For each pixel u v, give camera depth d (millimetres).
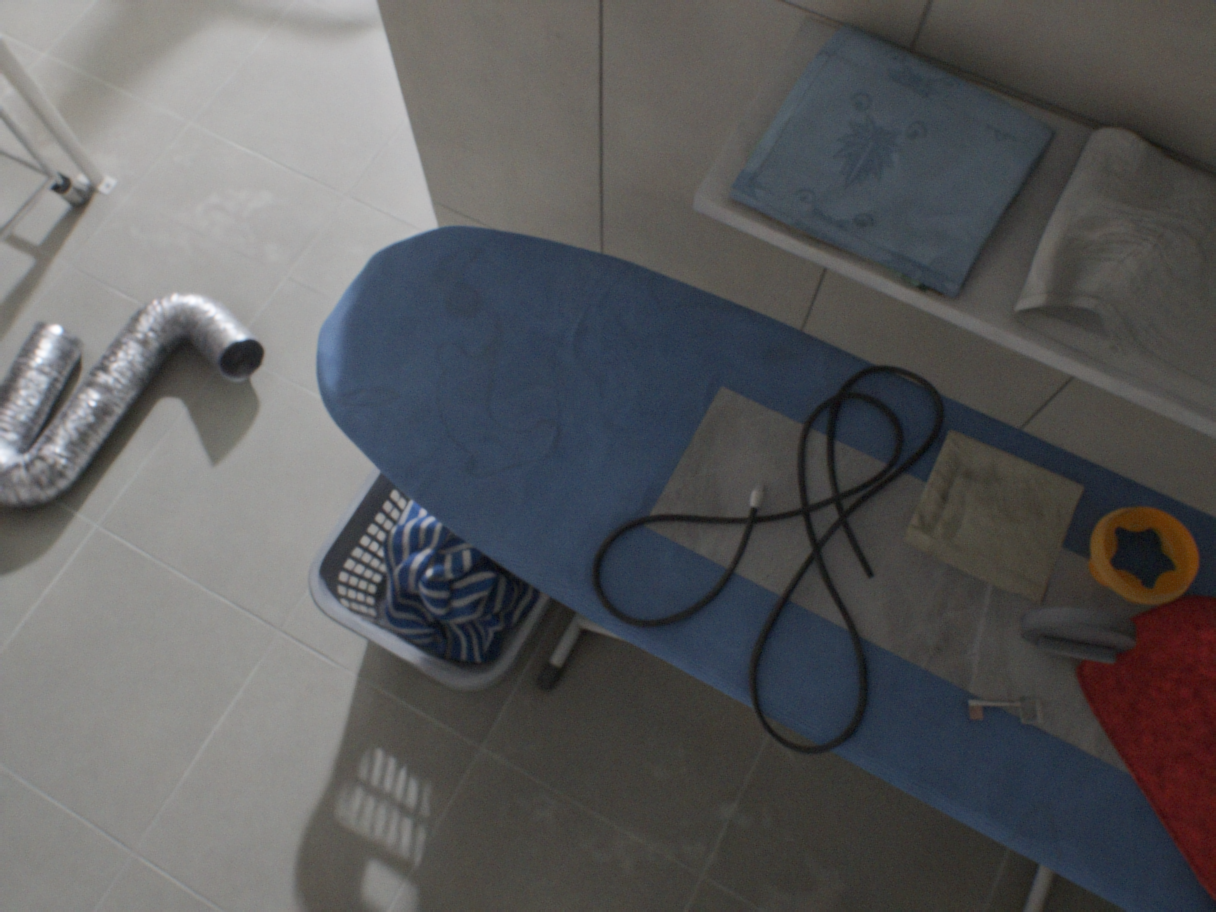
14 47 2424
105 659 1864
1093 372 735
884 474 1016
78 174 2280
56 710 1830
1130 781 909
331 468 2001
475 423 1051
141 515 1969
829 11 849
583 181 1262
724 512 1010
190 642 1873
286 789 1772
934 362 1217
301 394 2063
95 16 2457
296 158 2287
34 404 1977
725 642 960
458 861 1724
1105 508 1006
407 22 1161
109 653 1868
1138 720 924
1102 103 793
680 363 1074
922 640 959
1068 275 736
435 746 1797
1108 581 954
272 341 2110
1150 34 725
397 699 1829
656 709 1815
